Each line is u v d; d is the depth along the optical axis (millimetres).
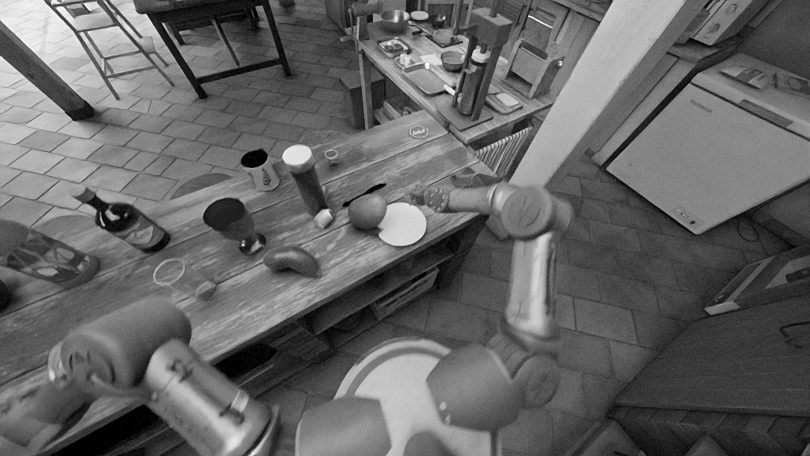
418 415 326
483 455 325
